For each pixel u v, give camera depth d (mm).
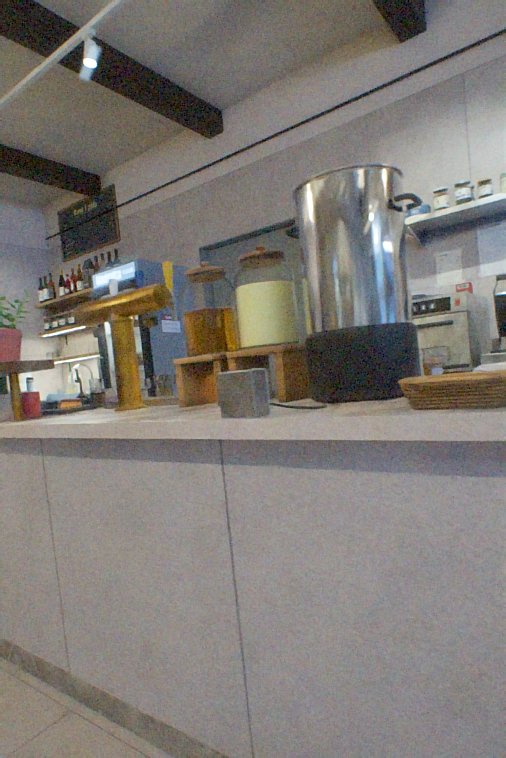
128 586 1286
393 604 836
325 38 3120
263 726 1047
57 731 1398
